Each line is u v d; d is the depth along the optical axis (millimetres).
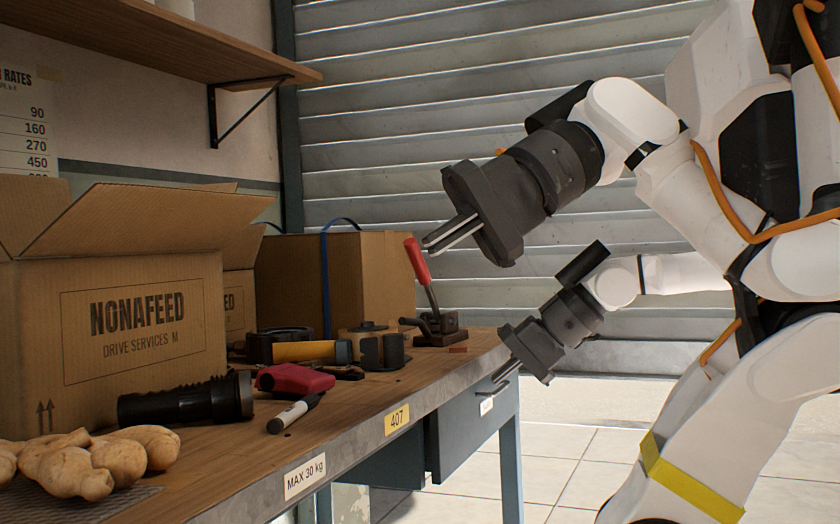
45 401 773
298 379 946
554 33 1730
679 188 752
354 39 1925
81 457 603
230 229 1019
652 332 1672
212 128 1751
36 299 765
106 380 851
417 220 1887
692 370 1006
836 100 659
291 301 1480
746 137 841
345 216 1954
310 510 2014
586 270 1190
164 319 944
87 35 1332
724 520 909
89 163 1417
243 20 1897
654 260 1203
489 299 1812
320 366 1115
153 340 924
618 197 1688
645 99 778
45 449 640
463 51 1814
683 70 915
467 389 1221
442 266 1856
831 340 849
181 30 1313
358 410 876
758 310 935
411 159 1882
